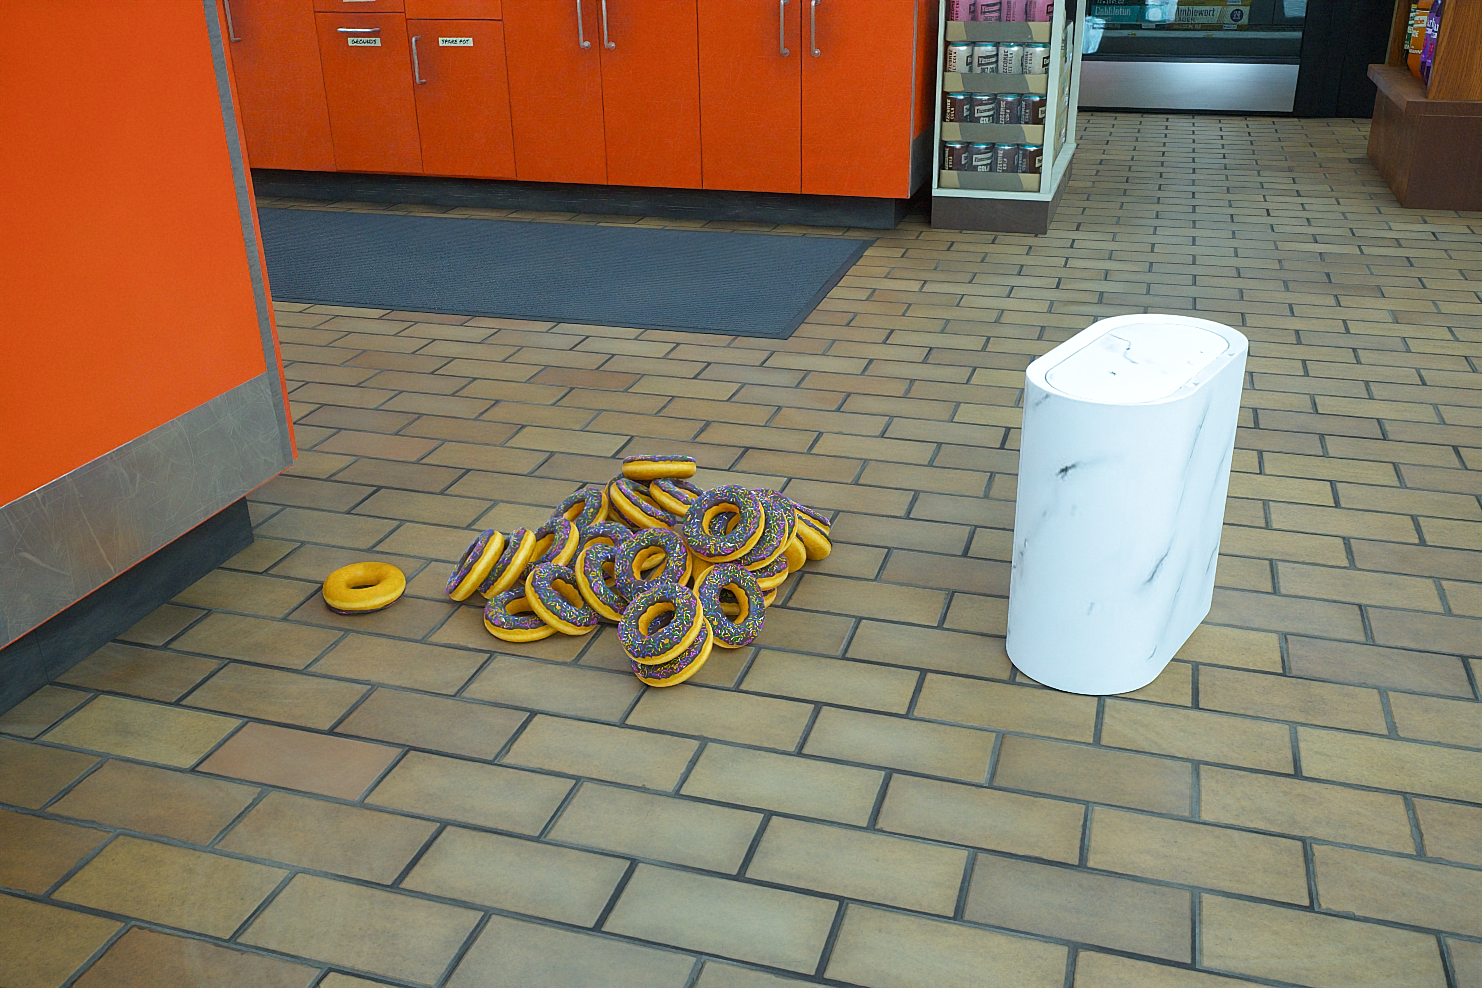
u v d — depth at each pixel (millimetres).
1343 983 1096
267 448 1829
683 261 3324
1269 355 2594
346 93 3868
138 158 1544
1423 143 3705
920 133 3583
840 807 1318
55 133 1425
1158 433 1366
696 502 1646
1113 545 1413
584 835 1284
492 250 3459
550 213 3887
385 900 1204
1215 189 4070
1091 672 1479
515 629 1606
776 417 2319
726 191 3729
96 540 1542
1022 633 1520
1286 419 2276
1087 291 3034
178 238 1621
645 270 3248
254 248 1758
